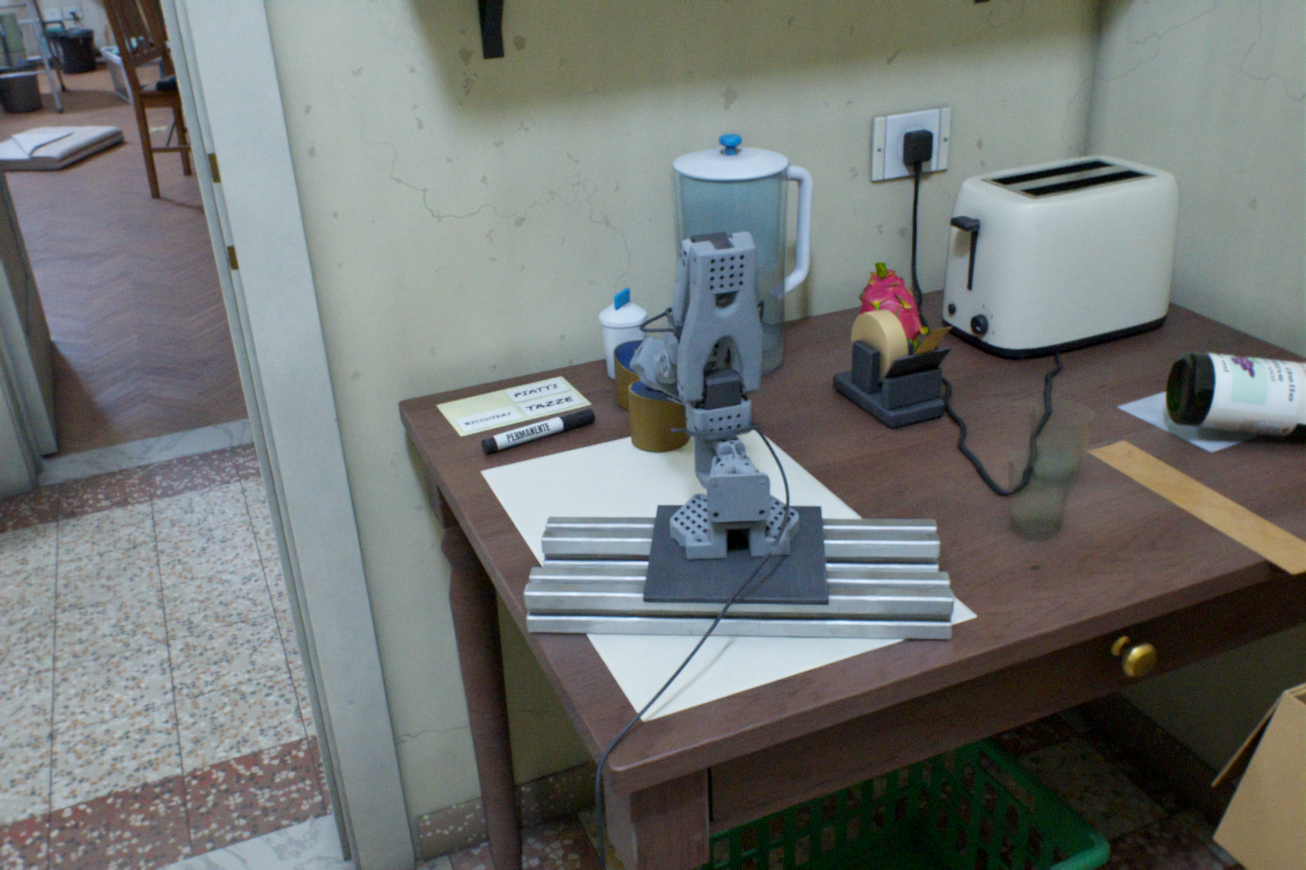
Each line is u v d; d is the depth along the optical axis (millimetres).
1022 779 1526
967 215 1462
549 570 1021
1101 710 1966
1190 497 1160
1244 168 1496
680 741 884
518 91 1389
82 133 6080
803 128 1552
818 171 1586
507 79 1378
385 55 1316
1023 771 1531
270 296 1354
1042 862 1527
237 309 1409
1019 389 1391
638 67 1434
